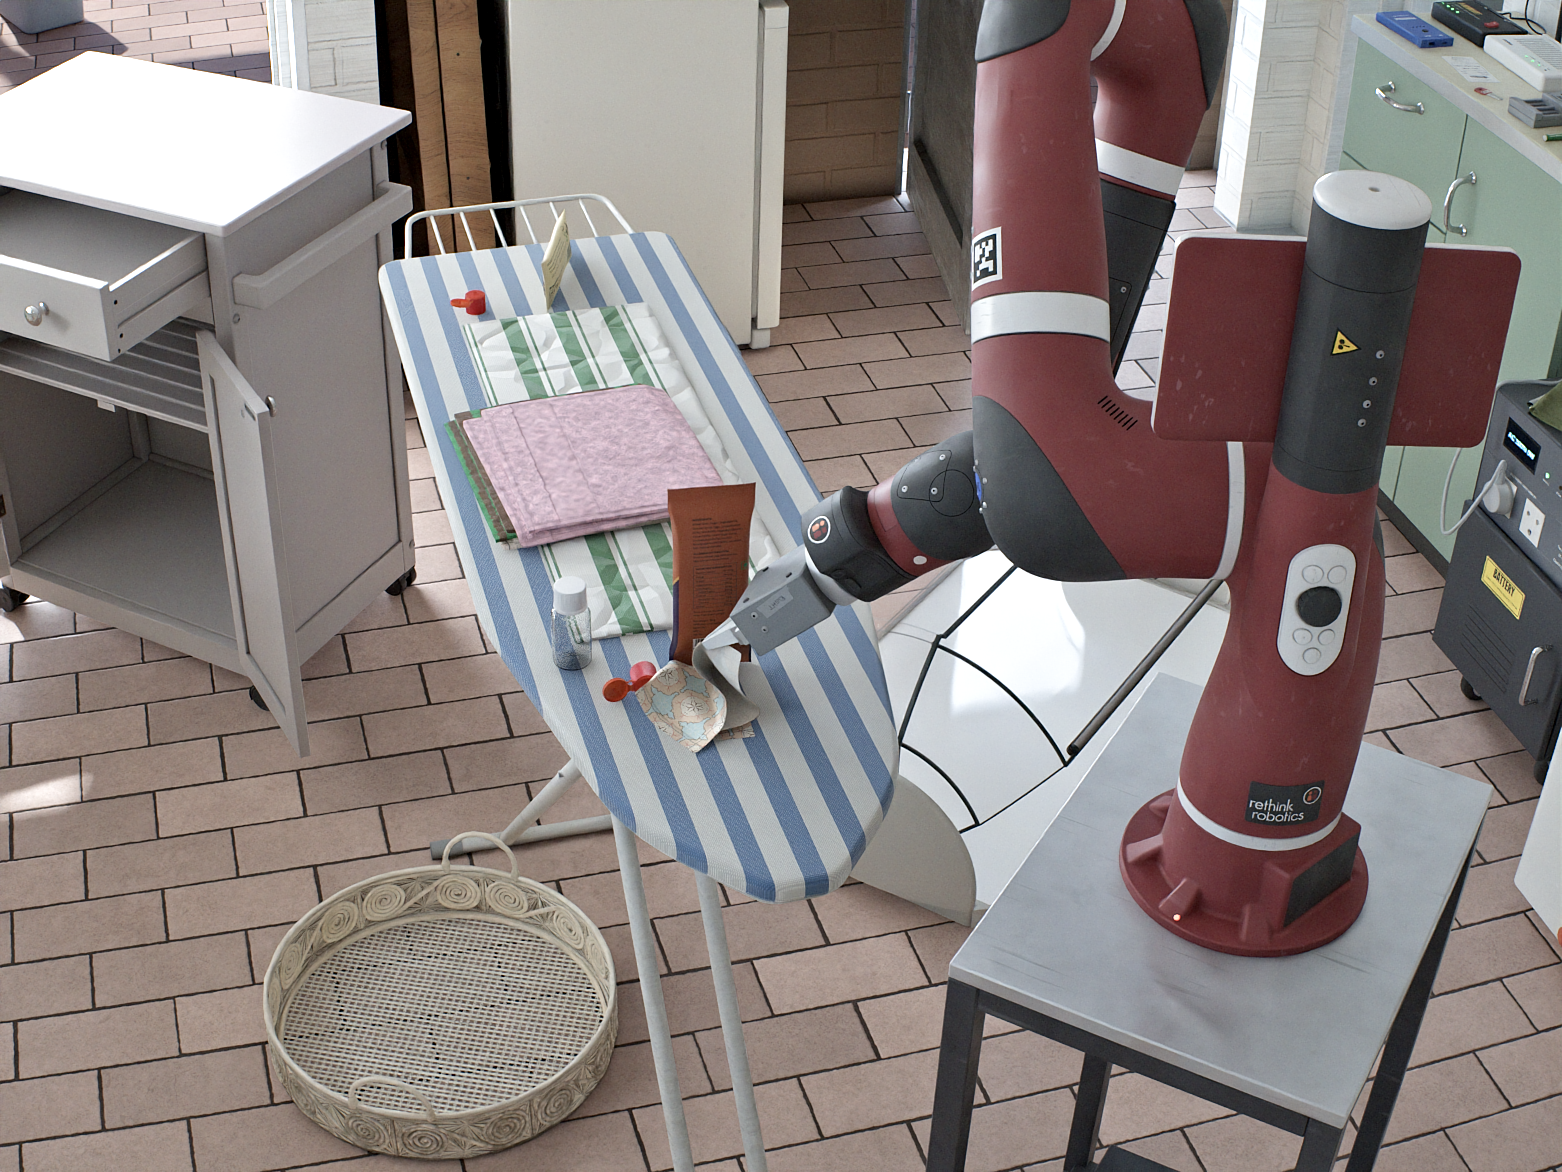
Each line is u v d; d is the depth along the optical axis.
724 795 1.814
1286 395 1.478
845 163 4.859
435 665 3.412
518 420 2.269
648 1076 2.705
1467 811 1.801
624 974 2.856
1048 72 1.595
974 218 1.629
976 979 1.638
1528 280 3.201
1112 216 1.755
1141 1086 2.703
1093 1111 2.262
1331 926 1.667
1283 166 4.785
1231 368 1.484
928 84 4.684
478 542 2.122
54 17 5.848
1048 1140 2.627
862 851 1.777
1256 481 1.554
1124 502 1.555
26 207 3.116
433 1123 2.530
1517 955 2.903
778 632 1.804
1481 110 3.223
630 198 4.001
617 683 1.910
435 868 2.889
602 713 1.902
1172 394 1.499
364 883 2.859
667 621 2.013
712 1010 2.805
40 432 3.448
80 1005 2.763
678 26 3.830
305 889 2.972
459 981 2.829
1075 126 1.593
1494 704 3.199
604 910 2.958
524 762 3.219
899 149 4.877
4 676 3.353
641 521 2.132
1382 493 3.854
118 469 3.665
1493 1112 2.659
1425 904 1.703
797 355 4.285
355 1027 2.756
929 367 4.259
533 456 2.209
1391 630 3.553
